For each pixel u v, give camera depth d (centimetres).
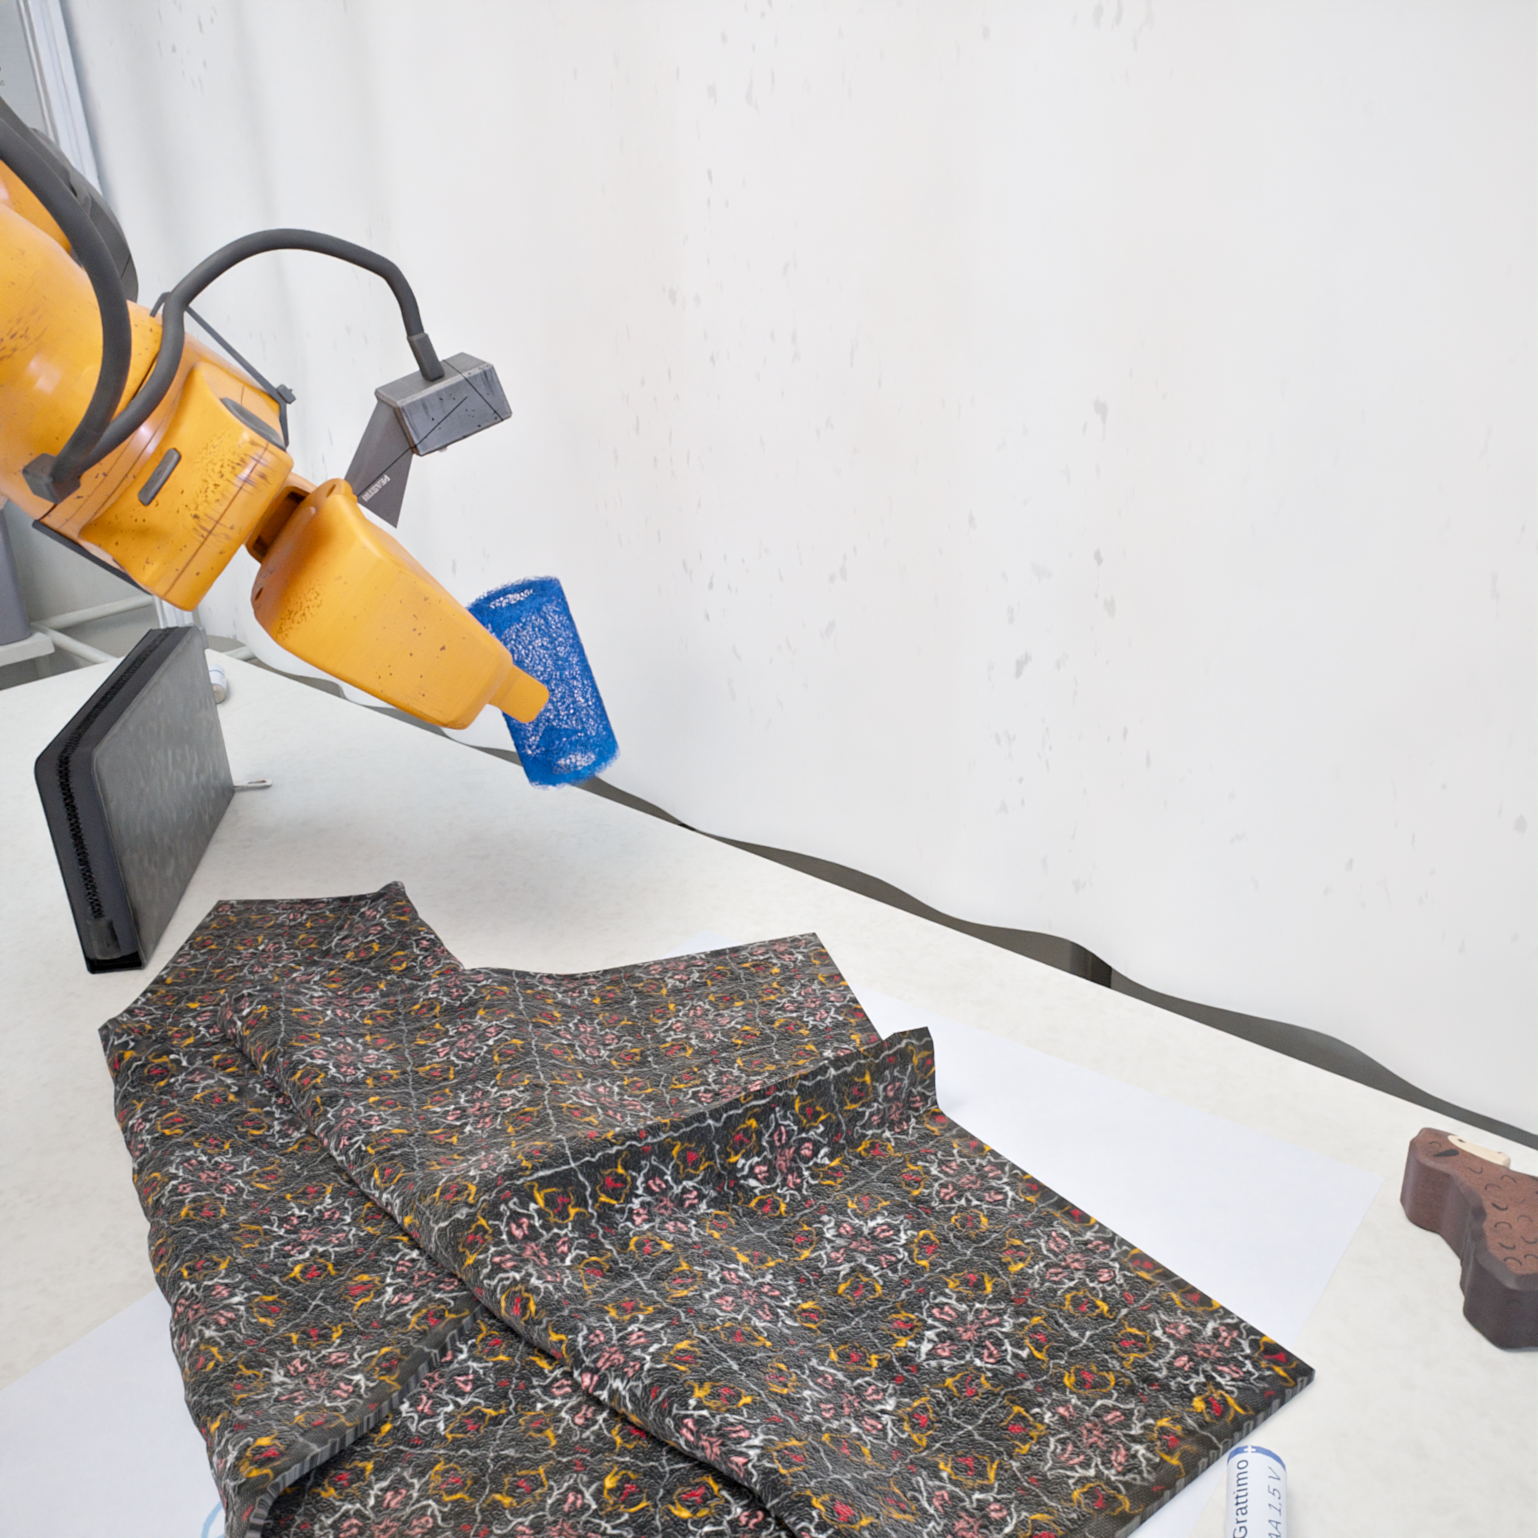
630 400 67.9
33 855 74.7
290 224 81.4
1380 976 51.7
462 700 50.5
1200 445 48.9
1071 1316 41.4
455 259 73.2
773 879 68.2
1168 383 49.4
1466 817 46.9
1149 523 51.8
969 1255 43.9
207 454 46.3
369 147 74.6
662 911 65.9
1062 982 58.7
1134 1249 43.8
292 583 50.2
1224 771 52.6
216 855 73.6
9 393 46.2
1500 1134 63.2
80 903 61.0
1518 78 39.9
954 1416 38.3
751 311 60.6
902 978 59.5
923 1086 50.0
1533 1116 48.4
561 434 73.1
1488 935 47.4
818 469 61.7
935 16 50.6
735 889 67.5
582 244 67.0
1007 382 53.4
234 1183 47.6
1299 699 50.2
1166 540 51.2
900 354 56.8
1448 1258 43.4
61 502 47.6
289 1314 42.3
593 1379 38.8
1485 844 46.6
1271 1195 46.3
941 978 59.4
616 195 64.2
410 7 68.9
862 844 67.9
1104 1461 36.8
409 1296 42.9
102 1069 56.2
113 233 57.6
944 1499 35.8
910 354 56.4
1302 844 52.2
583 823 75.1
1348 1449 37.3
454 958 61.0
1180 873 55.2
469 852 72.5
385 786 80.9
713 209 59.8
